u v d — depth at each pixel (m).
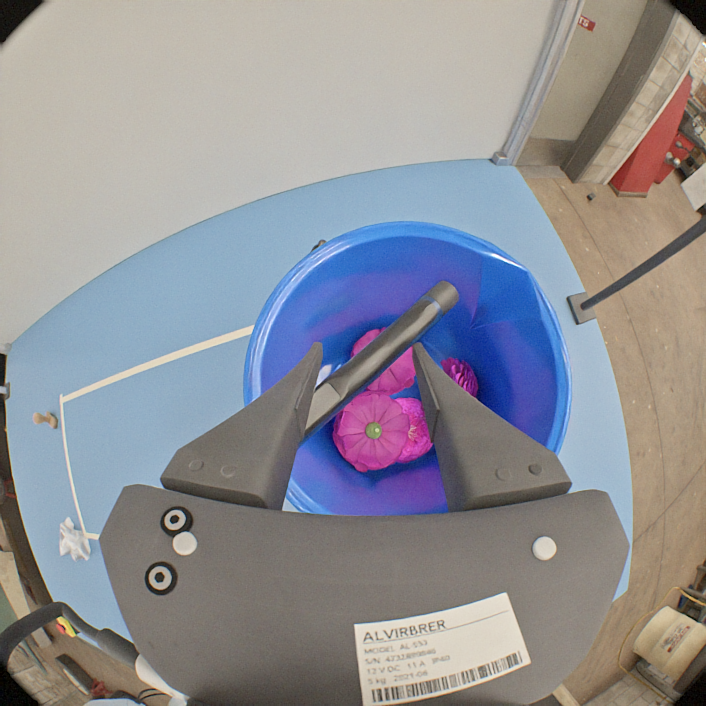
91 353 0.522
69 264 0.471
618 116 0.732
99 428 0.483
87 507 0.442
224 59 0.240
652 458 0.997
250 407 0.102
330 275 0.262
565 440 0.437
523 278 0.237
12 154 0.140
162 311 0.529
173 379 0.497
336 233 0.541
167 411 0.484
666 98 0.436
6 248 0.285
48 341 0.544
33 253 0.362
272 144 0.440
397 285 0.329
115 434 0.479
